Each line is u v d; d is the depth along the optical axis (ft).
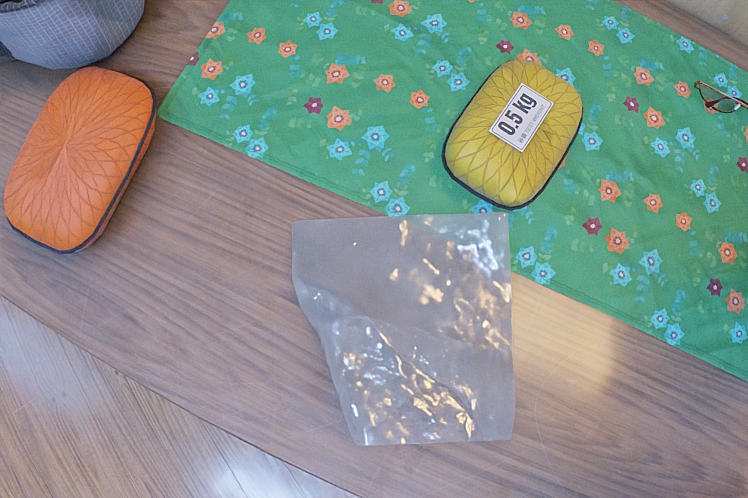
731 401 1.610
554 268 1.725
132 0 1.742
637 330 1.676
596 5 1.946
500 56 1.897
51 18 1.511
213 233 1.779
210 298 1.732
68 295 1.743
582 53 1.897
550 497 1.570
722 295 1.689
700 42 1.912
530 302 1.707
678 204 1.763
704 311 1.679
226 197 1.804
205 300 1.731
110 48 1.815
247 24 1.949
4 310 4.209
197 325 1.714
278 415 1.648
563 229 1.753
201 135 1.857
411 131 1.837
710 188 1.774
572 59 1.892
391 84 1.877
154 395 4.041
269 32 1.937
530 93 1.677
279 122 1.855
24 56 1.775
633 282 1.709
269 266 1.751
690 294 1.694
